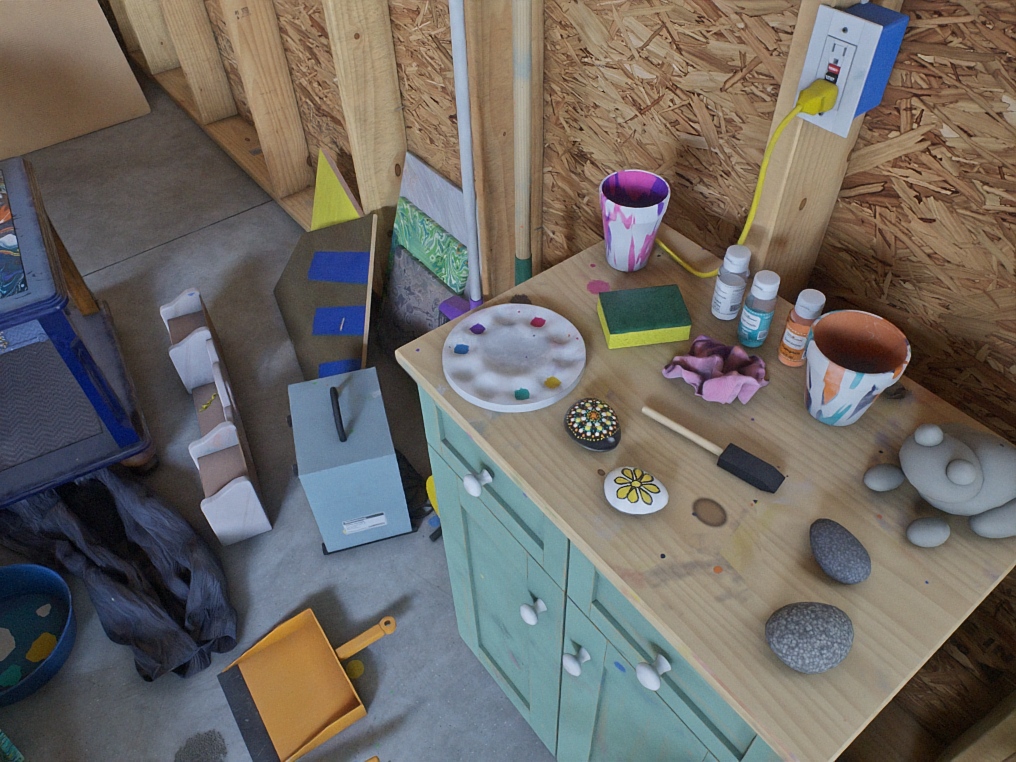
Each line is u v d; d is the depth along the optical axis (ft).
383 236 6.863
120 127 9.959
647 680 2.467
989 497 2.358
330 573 5.555
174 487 6.095
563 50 4.338
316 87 7.429
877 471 2.551
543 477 2.643
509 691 4.589
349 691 4.966
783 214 3.129
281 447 6.346
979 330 3.130
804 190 3.123
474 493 2.999
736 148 3.684
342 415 5.228
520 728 4.801
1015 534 2.395
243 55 7.400
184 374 6.591
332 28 5.489
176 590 5.297
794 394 2.876
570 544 2.698
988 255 2.953
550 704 3.963
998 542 2.438
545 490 2.606
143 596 5.144
